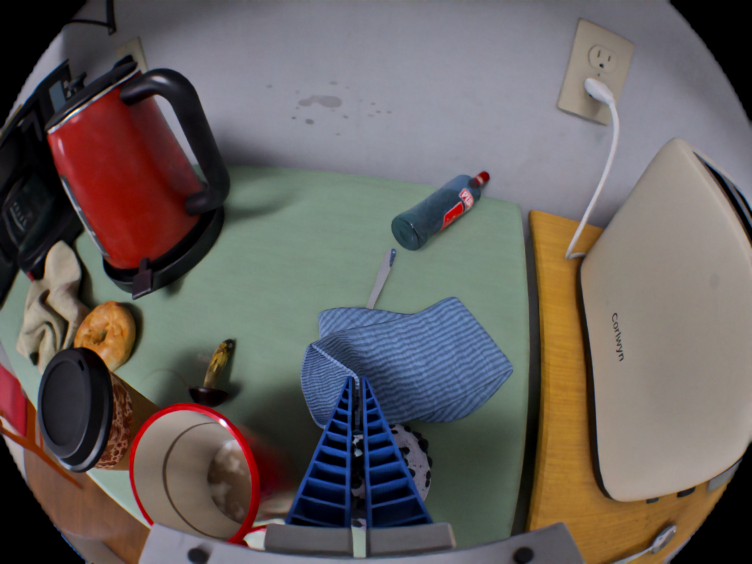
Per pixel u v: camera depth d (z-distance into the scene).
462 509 0.178
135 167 0.209
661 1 0.081
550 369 0.240
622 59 0.185
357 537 0.167
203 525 0.127
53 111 0.207
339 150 0.391
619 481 0.145
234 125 0.382
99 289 0.288
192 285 0.292
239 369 0.241
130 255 0.251
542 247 0.322
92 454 0.097
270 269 0.303
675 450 0.100
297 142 0.392
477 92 0.283
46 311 0.202
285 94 0.332
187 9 0.227
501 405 0.224
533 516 0.171
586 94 0.235
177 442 0.148
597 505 0.163
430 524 0.084
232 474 0.184
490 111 0.297
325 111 0.345
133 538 0.633
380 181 0.385
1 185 0.158
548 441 0.204
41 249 0.280
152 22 0.234
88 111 0.144
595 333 0.228
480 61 0.253
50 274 0.285
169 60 0.292
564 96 0.249
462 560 0.059
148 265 0.261
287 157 0.417
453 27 0.230
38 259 0.271
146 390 0.223
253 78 0.317
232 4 0.229
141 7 0.205
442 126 0.329
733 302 0.081
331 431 0.144
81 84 0.148
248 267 0.305
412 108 0.319
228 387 0.232
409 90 0.301
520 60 0.238
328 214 0.349
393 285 0.292
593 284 0.246
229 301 0.281
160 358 0.243
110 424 0.112
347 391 0.172
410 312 0.275
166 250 0.276
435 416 0.216
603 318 0.219
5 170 0.155
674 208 0.139
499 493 0.183
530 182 0.356
